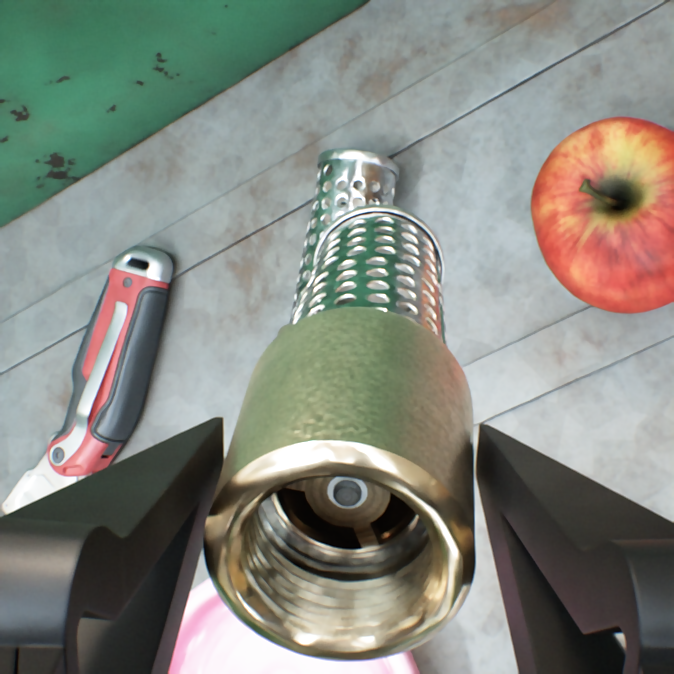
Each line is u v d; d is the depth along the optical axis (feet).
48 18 1.267
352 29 1.490
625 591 0.377
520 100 1.374
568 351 1.296
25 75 1.353
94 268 1.622
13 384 1.657
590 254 1.122
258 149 1.529
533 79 1.370
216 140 1.560
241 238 1.511
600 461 1.273
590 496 0.492
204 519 0.575
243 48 1.474
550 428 1.302
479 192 1.381
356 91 1.475
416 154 1.425
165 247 1.561
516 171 1.364
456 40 1.422
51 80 1.383
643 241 1.097
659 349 1.261
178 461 0.526
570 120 1.343
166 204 1.582
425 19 1.445
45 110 1.441
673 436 1.242
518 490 0.521
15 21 1.251
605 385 1.282
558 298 1.319
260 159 1.525
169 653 0.517
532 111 1.365
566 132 1.343
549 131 1.352
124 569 0.430
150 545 0.467
